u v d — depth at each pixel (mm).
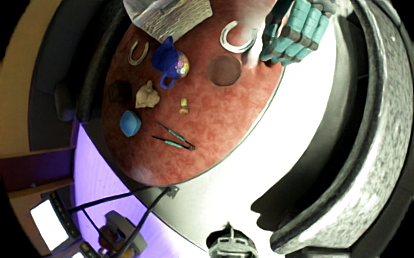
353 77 676
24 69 460
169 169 504
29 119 729
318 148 785
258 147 910
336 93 735
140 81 540
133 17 304
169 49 400
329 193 469
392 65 252
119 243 765
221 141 445
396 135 268
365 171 346
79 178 1727
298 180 825
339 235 356
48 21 480
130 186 1274
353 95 673
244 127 423
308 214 489
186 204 1079
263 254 878
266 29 288
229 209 972
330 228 382
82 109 911
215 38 444
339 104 730
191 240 1079
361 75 619
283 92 855
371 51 366
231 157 964
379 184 298
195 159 472
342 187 415
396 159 256
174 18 376
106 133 619
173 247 1147
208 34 451
